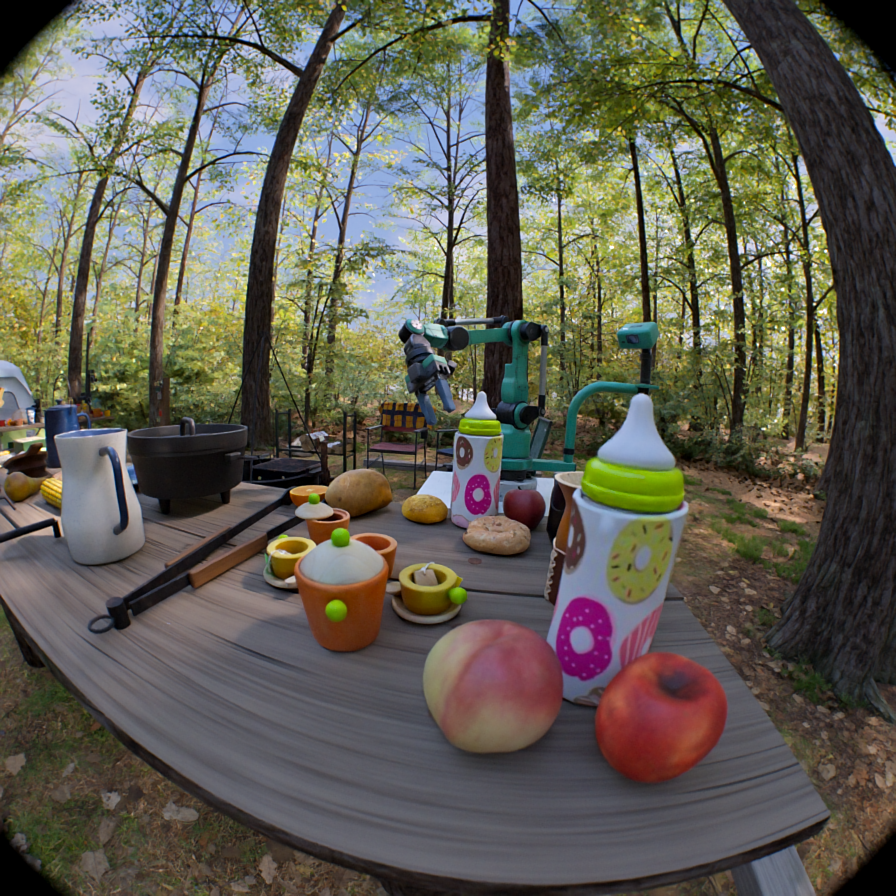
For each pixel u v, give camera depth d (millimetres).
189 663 189
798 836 51
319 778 129
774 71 601
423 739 165
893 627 557
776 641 976
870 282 615
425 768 144
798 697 694
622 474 171
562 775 136
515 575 382
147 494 427
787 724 611
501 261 4574
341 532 246
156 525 414
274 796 111
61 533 314
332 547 243
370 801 120
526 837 101
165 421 4808
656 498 163
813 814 55
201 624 237
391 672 223
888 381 617
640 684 130
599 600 178
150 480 418
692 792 105
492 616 301
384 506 574
